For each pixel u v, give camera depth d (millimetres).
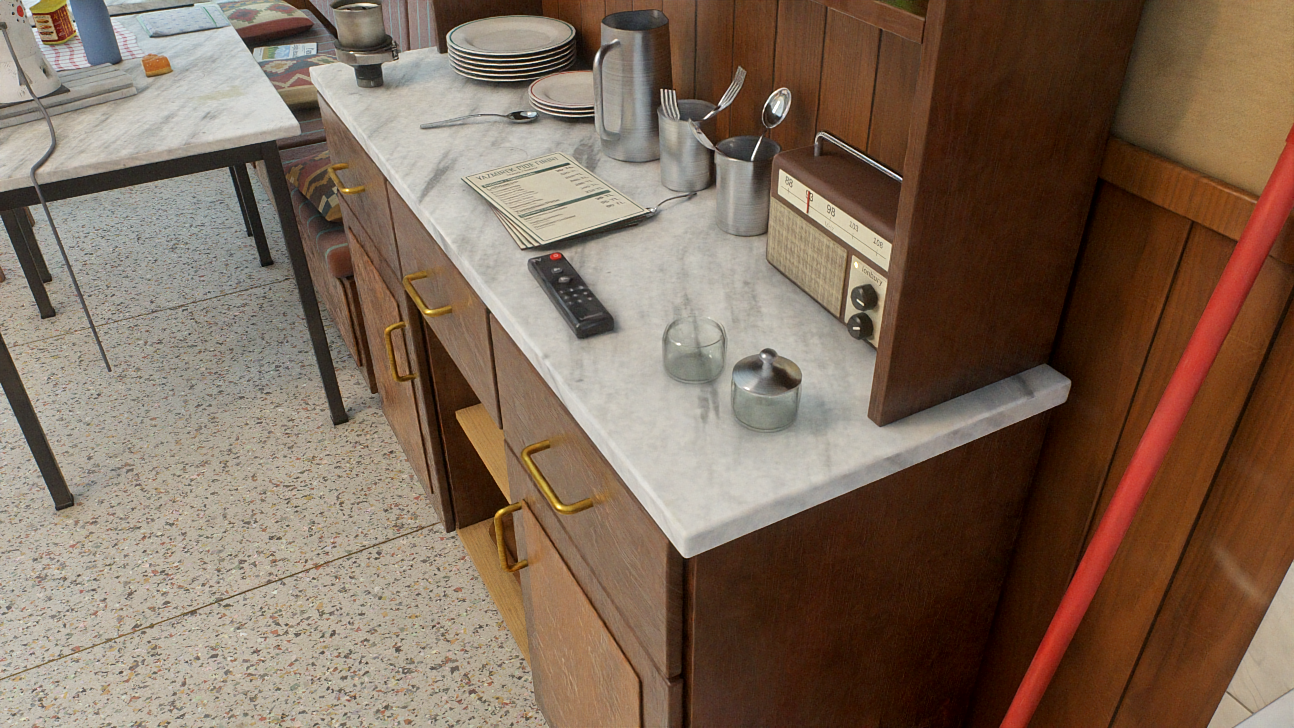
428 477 1925
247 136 1905
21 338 2698
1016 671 1254
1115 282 952
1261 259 766
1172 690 1034
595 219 1279
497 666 1797
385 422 2381
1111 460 1019
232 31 2434
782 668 1050
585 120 1600
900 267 854
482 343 1260
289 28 3308
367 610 1907
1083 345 1009
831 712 1155
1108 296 964
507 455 1311
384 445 2311
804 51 1238
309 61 2851
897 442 932
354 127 1602
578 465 1044
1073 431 1054
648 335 1085
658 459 916
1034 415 1037
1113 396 993
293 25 3315
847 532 978
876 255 990
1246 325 845
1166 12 829
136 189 3467
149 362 2598
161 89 2102
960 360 957
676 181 1371
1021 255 919
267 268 3000
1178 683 1024
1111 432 1008
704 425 956
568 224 1268
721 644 971
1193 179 836
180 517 2122
